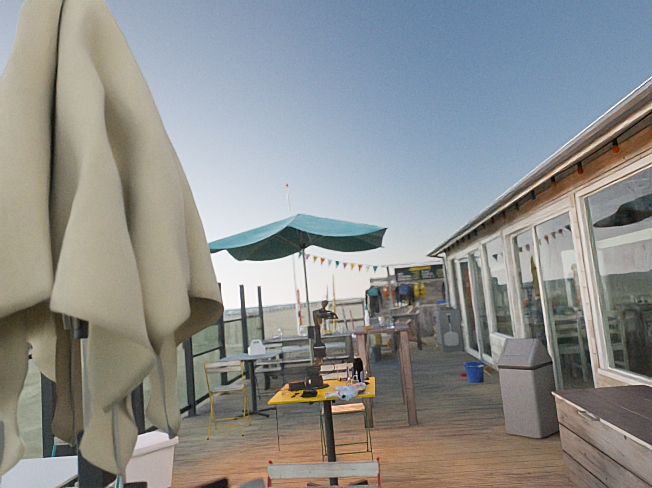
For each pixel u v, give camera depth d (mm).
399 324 5987
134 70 1679
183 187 1890
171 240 1523
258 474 4136
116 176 1457
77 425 1850
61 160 1566
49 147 1568
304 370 8289
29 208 1388
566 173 4526
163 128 1876
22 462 2367
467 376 7792
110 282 1328
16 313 1517
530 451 4094
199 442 5316
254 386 6462
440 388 7038
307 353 13416
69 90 1521
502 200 5148
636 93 2482
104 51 1687
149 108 1651
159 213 1530
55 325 1795
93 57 1686
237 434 5503
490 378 7448
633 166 3426
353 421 5613
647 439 2298
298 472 1812
